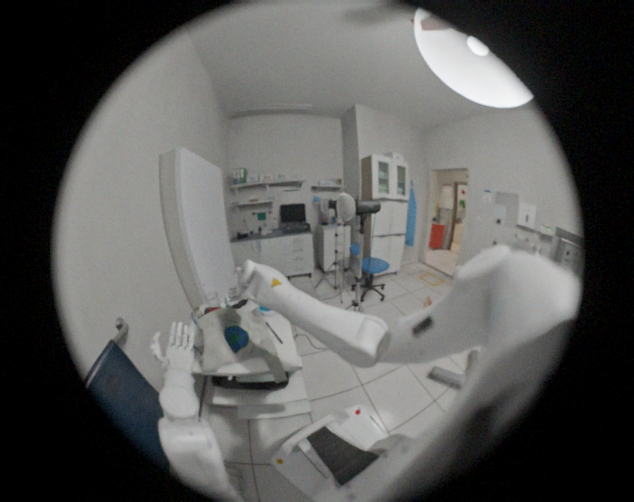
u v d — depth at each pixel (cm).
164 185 59.6
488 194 127.0
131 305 34.3
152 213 55.3
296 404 70.9
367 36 36.4
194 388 56.7
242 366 39.4
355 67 84.9
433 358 15.2
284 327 59.2
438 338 14.7
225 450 30.9
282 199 250.9
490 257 11.3
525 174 55.8
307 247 241.4
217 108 116.2
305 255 245.0
